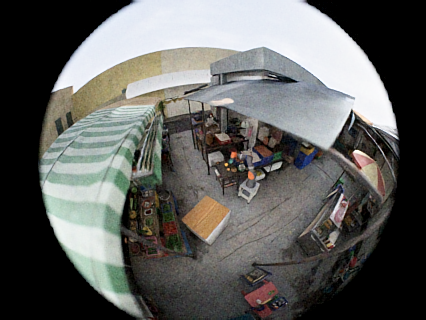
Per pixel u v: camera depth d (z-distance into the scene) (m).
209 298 0.964
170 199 2.648
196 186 3.516
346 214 1.417
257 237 2.174
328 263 0.913
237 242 2.122
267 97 1.261
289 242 1.901
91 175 0.423
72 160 0.383
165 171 4.066
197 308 0.681
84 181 0.350
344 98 0.723
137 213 1.788
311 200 2.754
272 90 1.371
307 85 1.331
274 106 1.074
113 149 0.720
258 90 1.737
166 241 1.767
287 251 1.722
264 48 1.853
